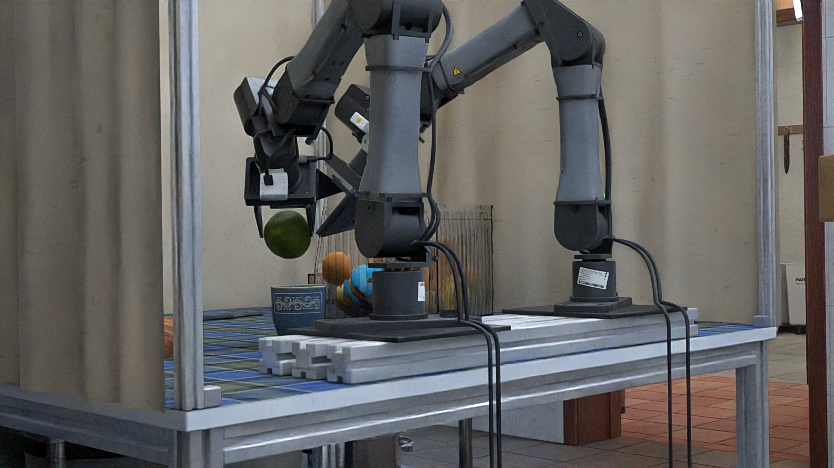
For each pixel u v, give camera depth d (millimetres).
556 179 2146
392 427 1227
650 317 1584
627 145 2027
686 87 1948
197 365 1039
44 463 2439
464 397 1308
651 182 1999
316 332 1309
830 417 3938
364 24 1321
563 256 2134
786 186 10096
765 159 1805
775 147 1827
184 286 1030
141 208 1044
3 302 1252
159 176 1017
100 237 1092
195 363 1040
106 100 1090
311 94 1481
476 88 2282
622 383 1531
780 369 7118
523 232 2187
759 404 1795
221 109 2417
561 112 1622
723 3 1897
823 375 3939
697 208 1940
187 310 1031
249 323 2027
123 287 1050
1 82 1251
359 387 1180
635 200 2024
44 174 1173
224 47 2420
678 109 1956
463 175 2302
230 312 2251
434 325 1324
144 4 1042
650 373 1586
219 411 1055
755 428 1793
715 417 5360
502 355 1359
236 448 1081
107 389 1091
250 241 2461
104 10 1090
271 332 1836
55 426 1220
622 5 2028
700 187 1937
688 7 1943
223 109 2420
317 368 1232
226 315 2119
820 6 3932
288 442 1125
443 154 2343
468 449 3161
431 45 2370
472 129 2293
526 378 1388
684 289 1956
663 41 1968
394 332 1276
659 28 1975
